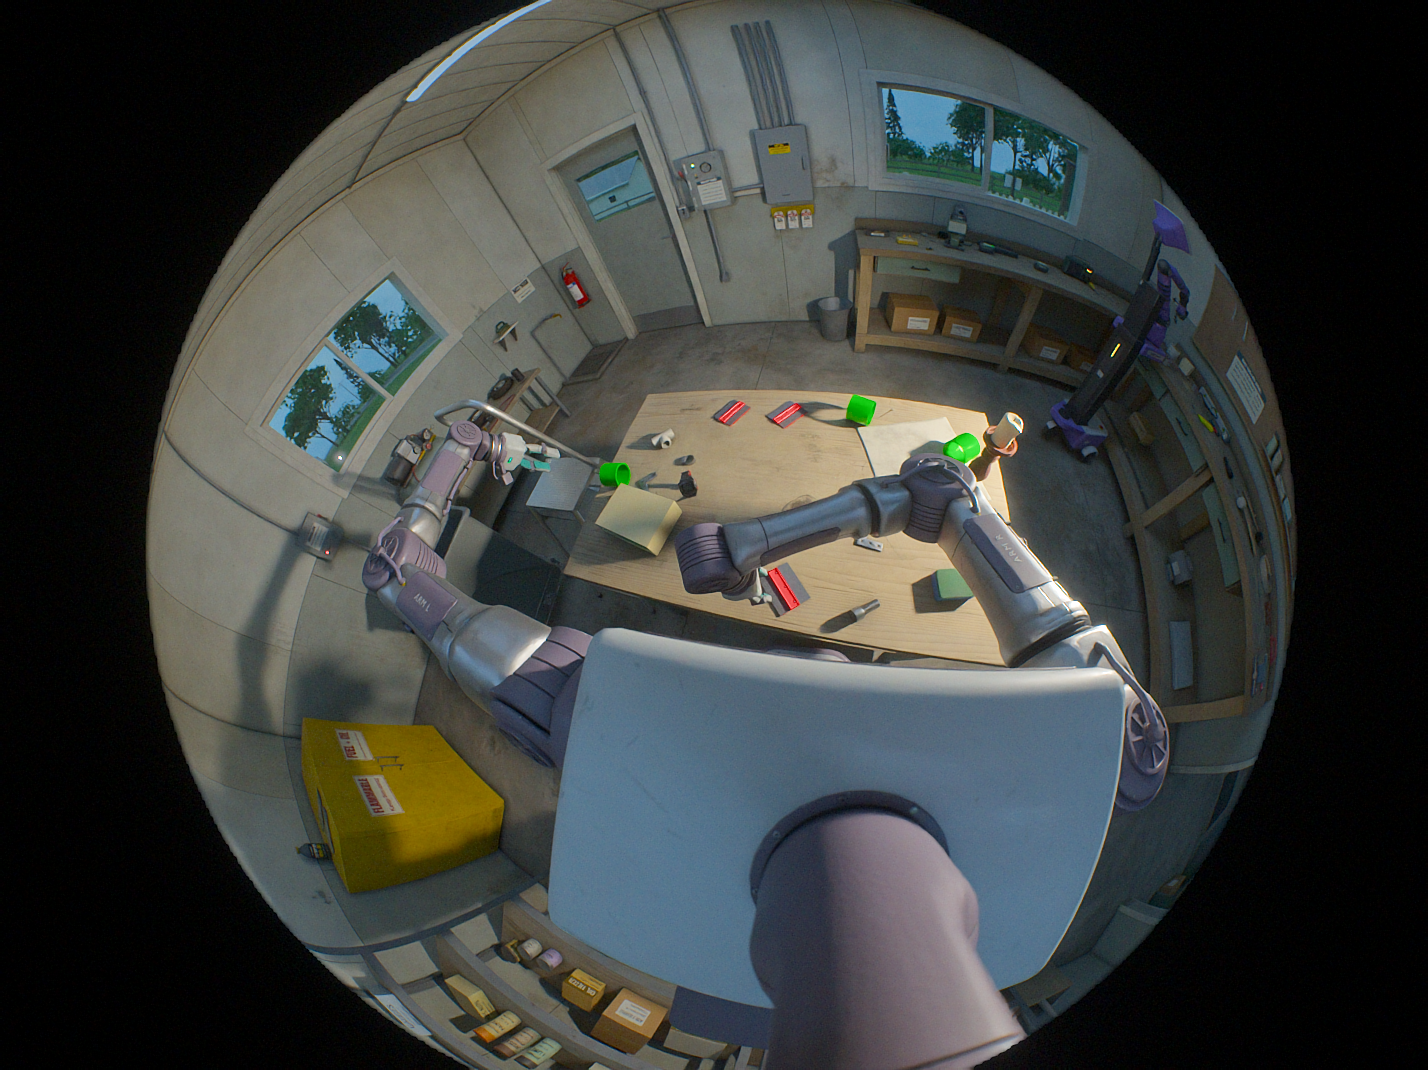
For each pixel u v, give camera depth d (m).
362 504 1.364
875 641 0.557
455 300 1.582
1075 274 0.846
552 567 1.667
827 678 0.109
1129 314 0.464
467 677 0.182
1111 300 0.727
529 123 0.764
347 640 1.274
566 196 1.536
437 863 0.757
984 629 0.499
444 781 1.162
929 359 1.905
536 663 0.194
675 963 0.064
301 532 0.886
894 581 0.593
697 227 1.788
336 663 1.164
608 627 1.662
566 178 1.391
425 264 1.193
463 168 0.906
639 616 1.643
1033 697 0.080
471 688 0.184
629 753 0.112
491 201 1.353
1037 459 1.376
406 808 0.779
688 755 0.107
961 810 0.072
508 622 0.217
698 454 0.865
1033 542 1.222
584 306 2.707
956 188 0.904
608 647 0.135
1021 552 0.212
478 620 0.210
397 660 1.679
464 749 1.546
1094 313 1.026
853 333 2.213
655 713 0.117
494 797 1.286
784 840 0.081
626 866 0.090
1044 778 0.064
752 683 0.114
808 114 0.779
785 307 2.362
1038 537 1.221
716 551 0.331
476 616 0.213
